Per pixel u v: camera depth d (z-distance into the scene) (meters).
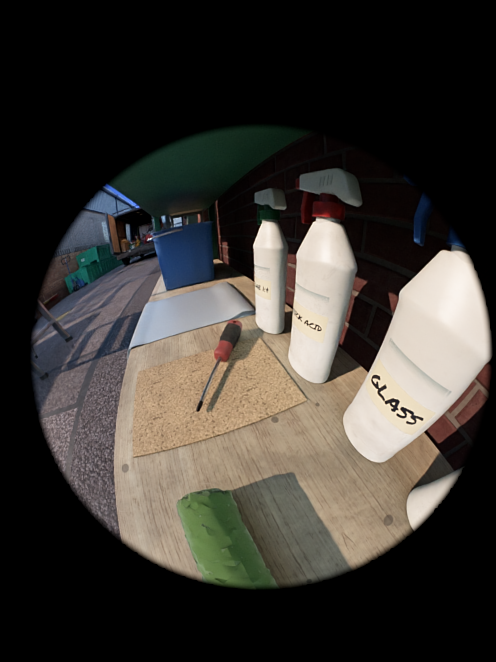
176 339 0.364
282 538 0.108
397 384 0.112
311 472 0.163
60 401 0.407
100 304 1.329
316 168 0.222
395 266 0.200
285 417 0.221
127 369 0.291
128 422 0.204
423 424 0.097
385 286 0.229
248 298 0.524
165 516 0.117
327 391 0.251
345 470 0.160
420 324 0.084
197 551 0.070
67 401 0.416
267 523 0.122
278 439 0.198
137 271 2.635
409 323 0.094
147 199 0.392
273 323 0.350
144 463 0.162
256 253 0.287
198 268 0.645
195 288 0.635
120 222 3.864
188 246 0.567
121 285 1.860
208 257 0.634
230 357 0.310
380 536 0.089
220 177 0.359
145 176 0.213
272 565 0.085
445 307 0.064
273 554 0.095
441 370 0.075
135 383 0.264
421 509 0.081
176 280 0.636
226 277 0.731
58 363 0.599
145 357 0.319
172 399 0.238
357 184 0.098
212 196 0.603
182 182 0.336
